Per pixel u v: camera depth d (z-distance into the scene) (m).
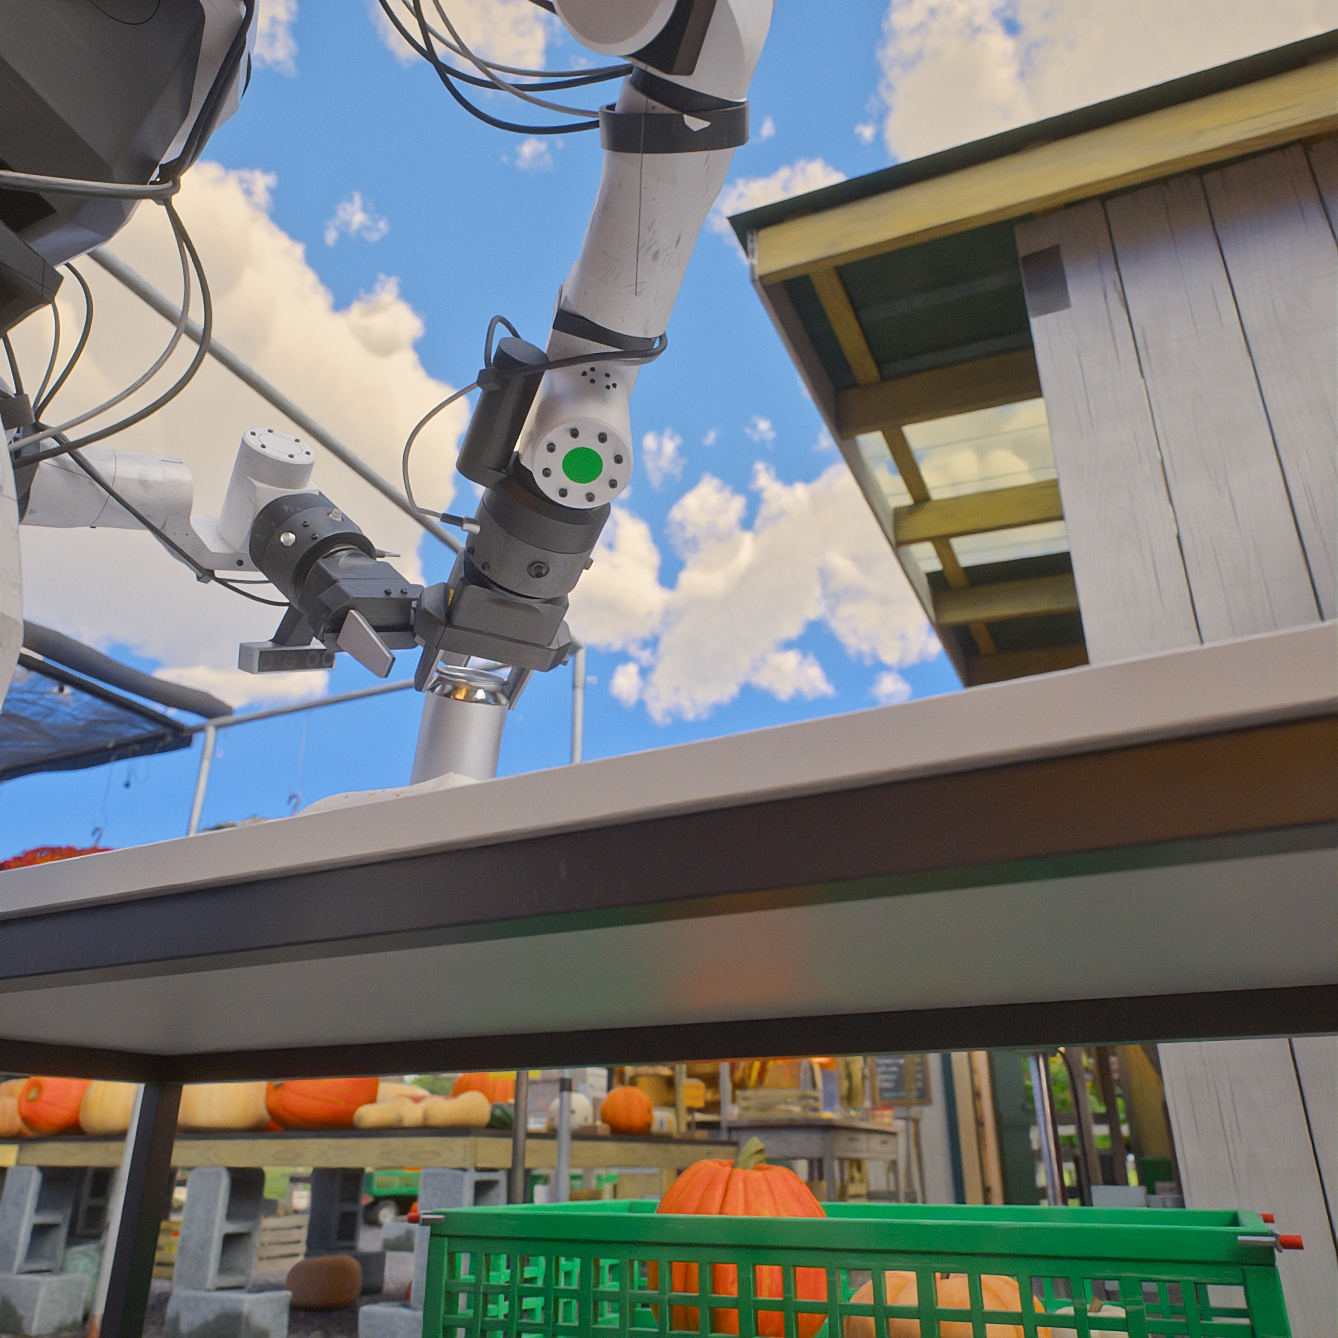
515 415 0.715
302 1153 3.718
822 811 0.446
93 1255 4.529
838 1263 1.195
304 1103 3.891
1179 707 0.383
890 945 0.760
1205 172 2.356
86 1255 4.525
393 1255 7.894
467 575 0.790
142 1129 1.511
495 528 0.752
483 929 0.522
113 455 0.893
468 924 0.513
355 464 3.013
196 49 0.684
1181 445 2.076
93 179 0.618
